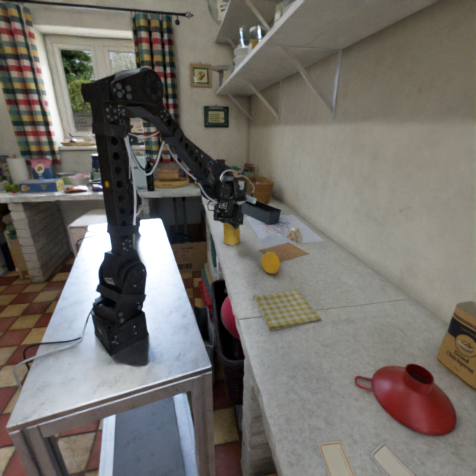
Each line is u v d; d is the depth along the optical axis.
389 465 0.409
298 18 0.802
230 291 0.850
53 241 2.486
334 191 1.228
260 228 1.392
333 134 1.208
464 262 0.663
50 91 2.418
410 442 0.441
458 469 0.406
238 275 0.942
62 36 2.372
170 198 2.831
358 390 0.529
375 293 0.846
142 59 2.236
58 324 0.653
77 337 0.613
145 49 2.209
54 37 2.365
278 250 1.138
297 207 1.653
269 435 0.467
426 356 0.610
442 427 0.452
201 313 1.599
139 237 1.181
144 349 0.581
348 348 0.630
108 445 0.990
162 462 0.856
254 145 2.576
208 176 0.790
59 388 0.492
